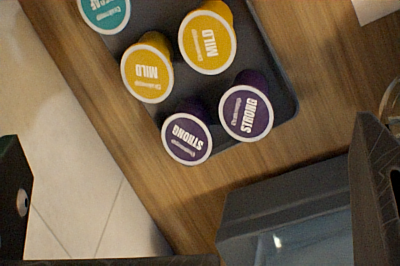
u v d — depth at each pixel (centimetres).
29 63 42.1
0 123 38.1
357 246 14.1
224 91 42.3
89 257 43.2
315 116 41.9
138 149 47.8
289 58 39.8
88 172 45.6
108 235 46.0
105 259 8.9
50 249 39.7
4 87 39.2
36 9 42.4
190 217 50.9
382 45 37.5
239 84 38.2
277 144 44.2
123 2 36.7
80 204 43.8
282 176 44.0
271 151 44.7
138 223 50.1
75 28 42.6
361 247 13.6
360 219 13.7
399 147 13.0
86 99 46.2
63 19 42.4
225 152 45.8
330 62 39.2
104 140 48.2
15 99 40.0
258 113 39.1
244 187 45.8
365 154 13.0
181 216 51.1
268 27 38.9
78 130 45.7
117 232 47.1
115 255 46.2
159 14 40.0
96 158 47.0
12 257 13.3
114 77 44.3
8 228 13.2
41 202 40.0
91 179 45.7
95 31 42.3
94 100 46.1
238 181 47.2
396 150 13.0
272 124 39.3
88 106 46.6
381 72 38.6
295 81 40.7
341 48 38.4
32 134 40.8
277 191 43.2
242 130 40.2
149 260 8.9
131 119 46.2
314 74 40.0
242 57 40.4
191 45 37.3
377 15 36.3
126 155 48.6
